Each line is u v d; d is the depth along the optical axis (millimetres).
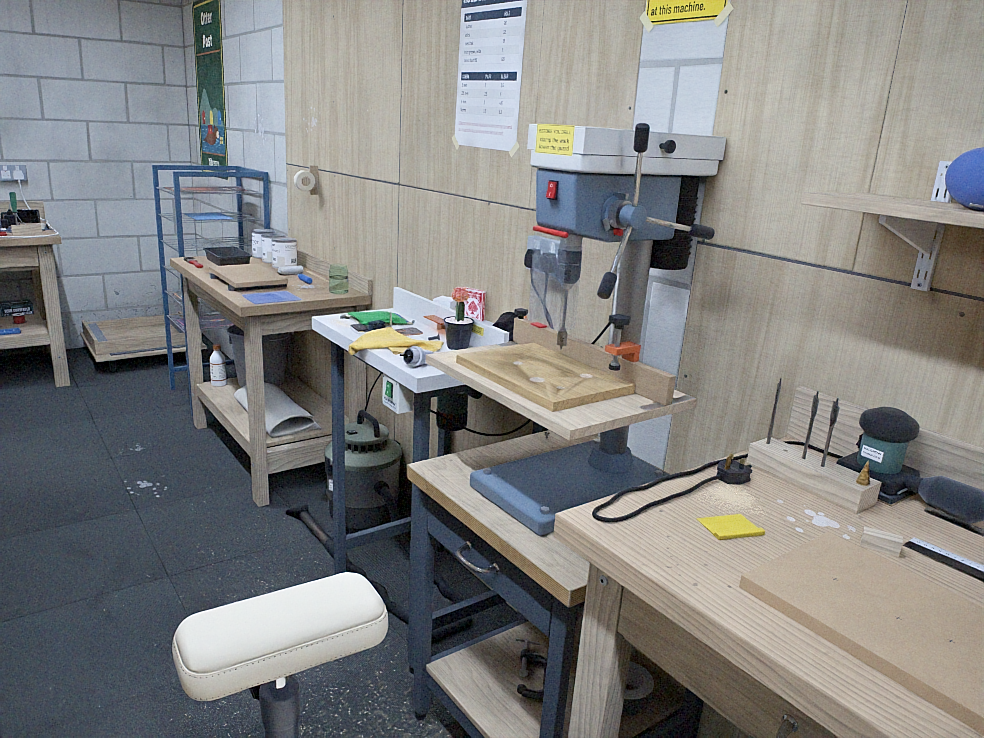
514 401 1284
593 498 1454
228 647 832
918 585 893
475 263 2176
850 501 1104
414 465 1629
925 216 959
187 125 4483
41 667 1914
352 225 2815
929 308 1158
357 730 1786
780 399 1405
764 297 1402
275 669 856
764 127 1348
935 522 1088
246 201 3794
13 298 4206
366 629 913
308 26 2886
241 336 3222
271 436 2850
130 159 4352
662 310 1614
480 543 1464
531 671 1768
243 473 3041
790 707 817
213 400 3185
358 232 2781
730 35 1376
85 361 4256
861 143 1207
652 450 1700
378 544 2590
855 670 767
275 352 3302
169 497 2814
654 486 1154
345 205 2840
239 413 3063
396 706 1869
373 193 2638
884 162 1181
